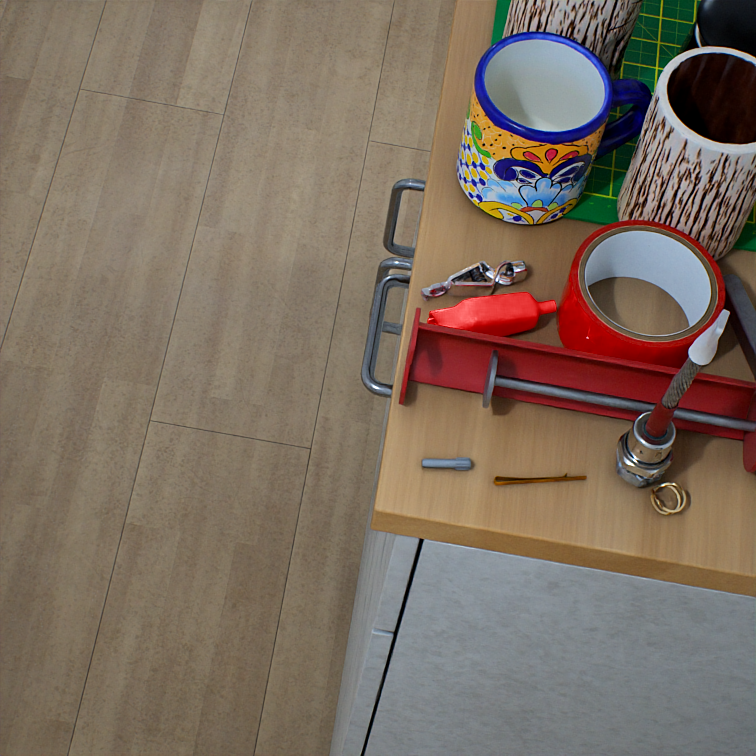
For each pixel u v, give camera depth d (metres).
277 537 2.102
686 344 1.164
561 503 1.152
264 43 2.495
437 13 2.558
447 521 1.137
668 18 1.378
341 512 2.128
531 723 1.378
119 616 2.030
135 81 2.436
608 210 1.275
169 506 2.108
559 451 1.172
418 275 1.233
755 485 1.174
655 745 1.380
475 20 1.361
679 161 1.173
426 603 1.234
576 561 1.155
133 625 2.026
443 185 1.275
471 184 1.254
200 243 2.308
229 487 2.130
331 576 2.084
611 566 1.154
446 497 1.145
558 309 1.219
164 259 2.289
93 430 2.150
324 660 2.029
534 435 1.176
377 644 1.303
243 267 2.296
